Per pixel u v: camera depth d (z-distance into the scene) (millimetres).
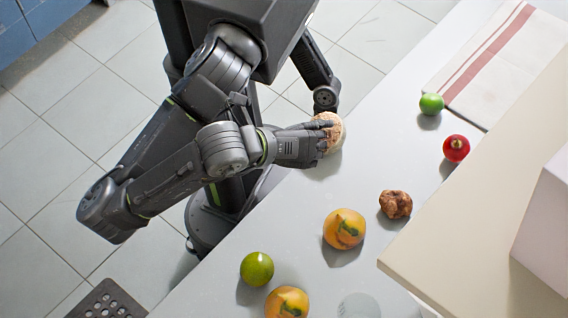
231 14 1387
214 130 1179
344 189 1489
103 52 2900
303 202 1480
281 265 1414
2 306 2384
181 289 1402
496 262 789
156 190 1232
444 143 1475
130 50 2896
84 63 2878
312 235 1442
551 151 854
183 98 1356
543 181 663
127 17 2986
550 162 651
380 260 799
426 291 778
